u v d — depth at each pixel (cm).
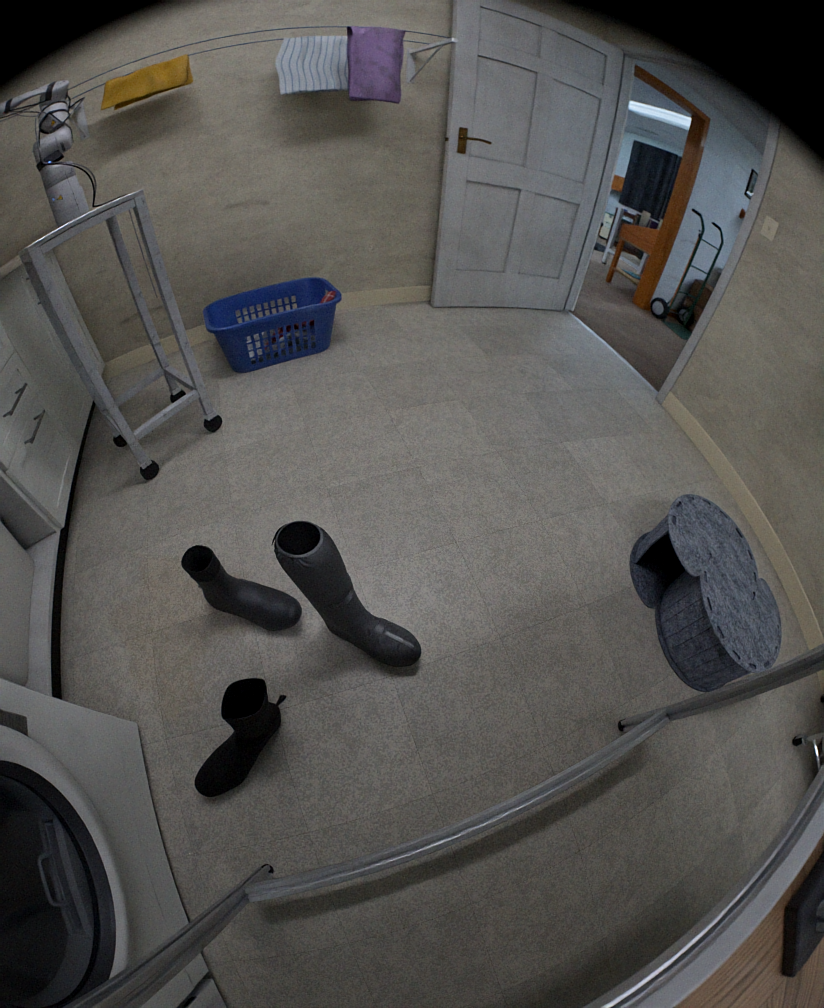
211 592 89.5
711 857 68.5
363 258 145.7
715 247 123.6
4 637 73.2
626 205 184.9
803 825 10.4
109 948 35.9
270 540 110.5
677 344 187.5
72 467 111.6
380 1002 60.2
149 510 116.2
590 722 88.8
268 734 82.6
